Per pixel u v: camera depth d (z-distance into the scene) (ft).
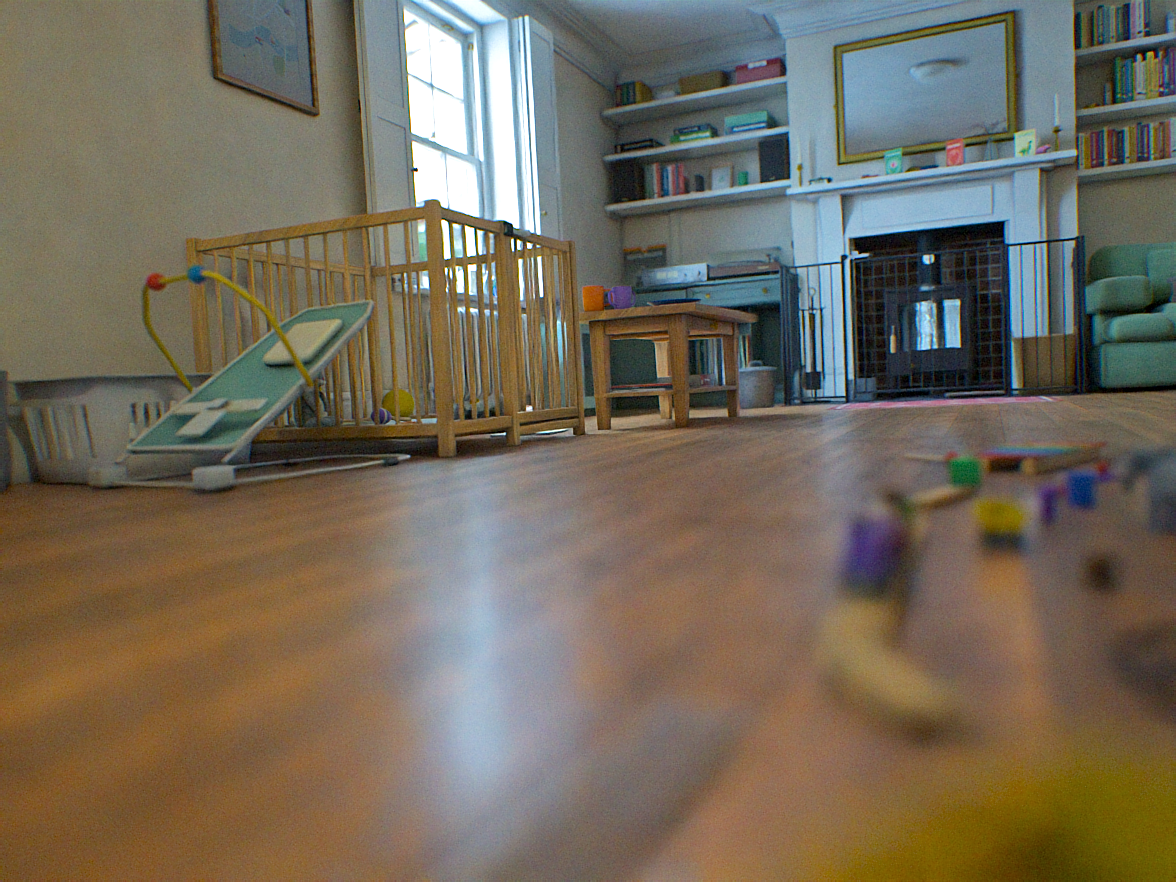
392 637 2.171
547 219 16.424
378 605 2.511
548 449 8.458
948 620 2.064
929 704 1.452
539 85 16.250
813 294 16.918
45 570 3.358
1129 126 16.560
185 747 1.540
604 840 1.127
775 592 2.417
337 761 1.447
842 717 1.518
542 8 16.704
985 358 17.726
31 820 1.294
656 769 1.325
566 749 1.446
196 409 6.923
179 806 1.314
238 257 9.691
